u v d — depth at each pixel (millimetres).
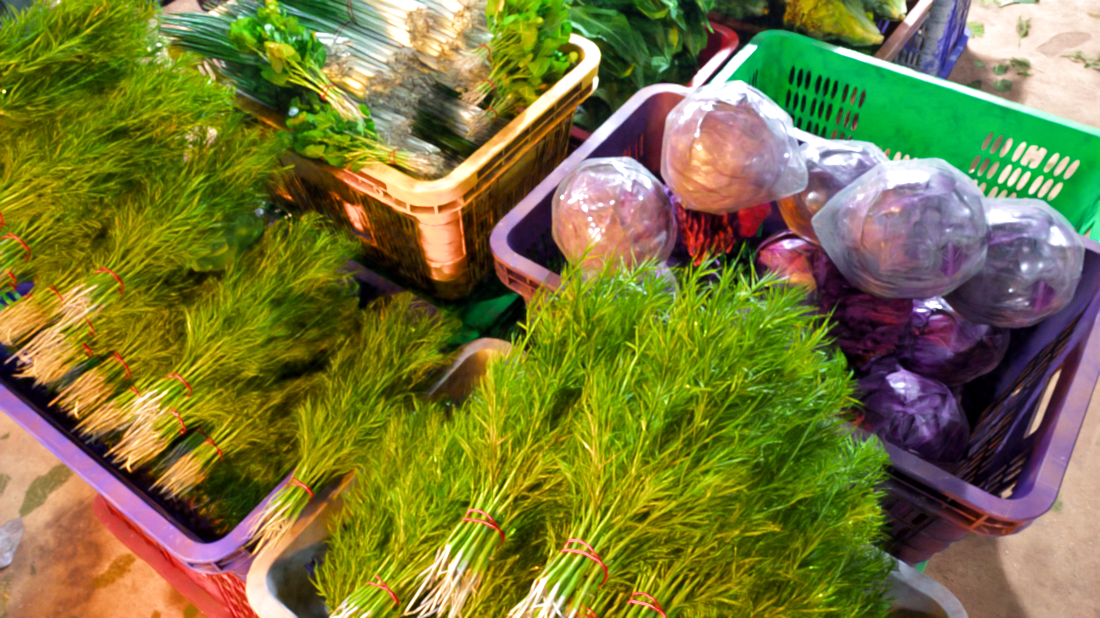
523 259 1046
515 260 1046
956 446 969
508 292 1336
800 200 1043
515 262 1043
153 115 900
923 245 854
